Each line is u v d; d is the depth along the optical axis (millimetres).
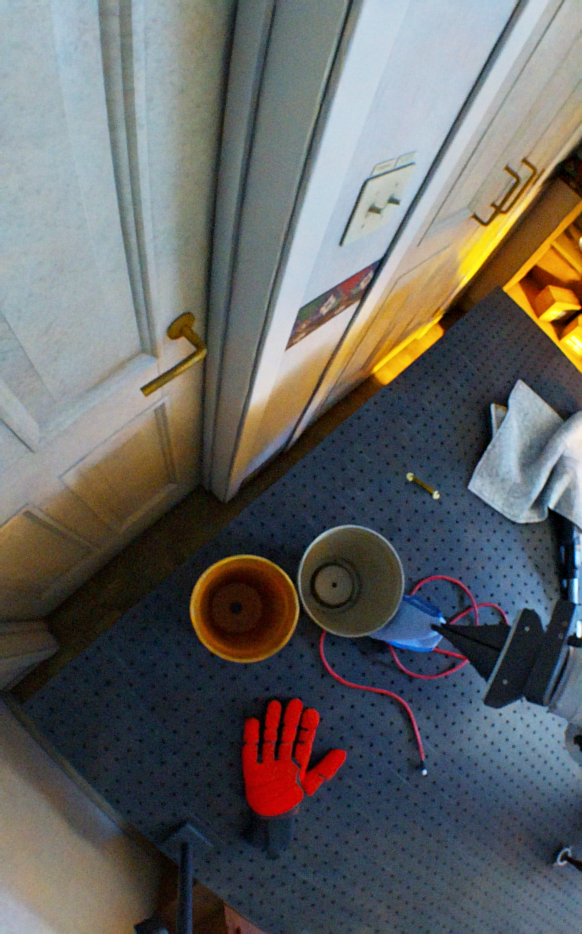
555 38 386
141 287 493
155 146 326
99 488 913
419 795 604
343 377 1445
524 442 857
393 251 696
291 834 538
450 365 887
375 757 616
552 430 887
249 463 1373
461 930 517
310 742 594
